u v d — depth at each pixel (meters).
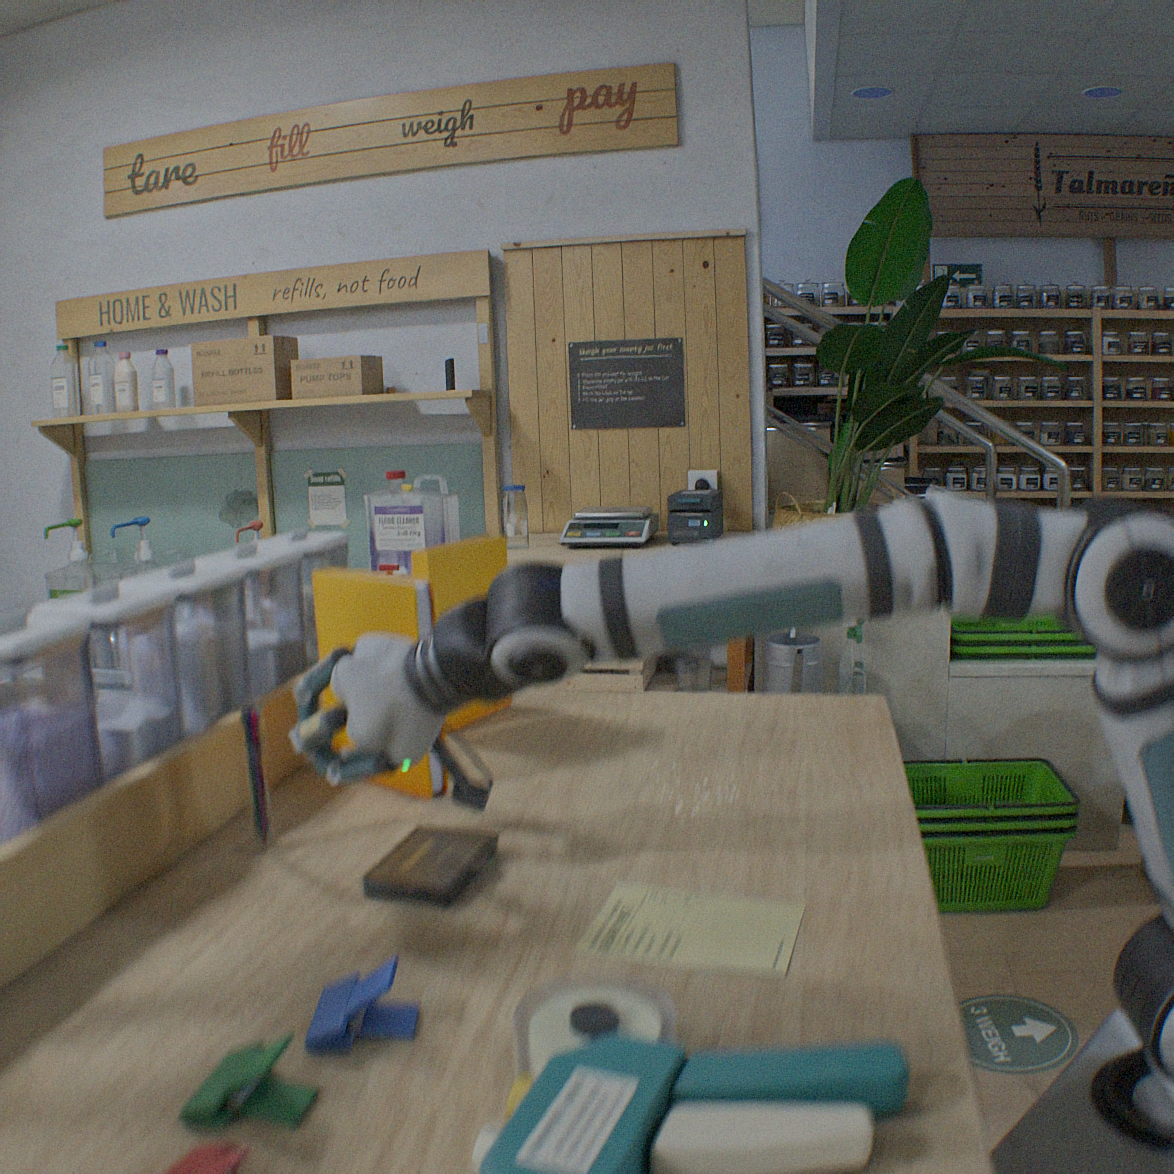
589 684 2.765
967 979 2.060
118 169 3.259
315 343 3.215
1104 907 2.292
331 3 3.023
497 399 3.113
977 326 5.756
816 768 1.022
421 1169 0.471
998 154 5.479
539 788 1.005
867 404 2.638
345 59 3.044
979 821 2.270
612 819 0.921
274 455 3.282
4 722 0.830
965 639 2.656
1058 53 4.013
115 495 3.448
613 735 1.159
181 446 3.383
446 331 3.114
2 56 3.321
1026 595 0.633
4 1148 0.462
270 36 3.085
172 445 3.391
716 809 0.932
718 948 0.684
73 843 0.710
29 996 0.616
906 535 0.639
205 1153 0.456
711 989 0.633
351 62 3.041
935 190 5.599
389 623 0.973
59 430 3.338
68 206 3.347
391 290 3.056
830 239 5.896
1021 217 5.511
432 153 3.014
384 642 0.770
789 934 0.696
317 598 1.036
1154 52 3.861
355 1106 0.522
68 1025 0.586
